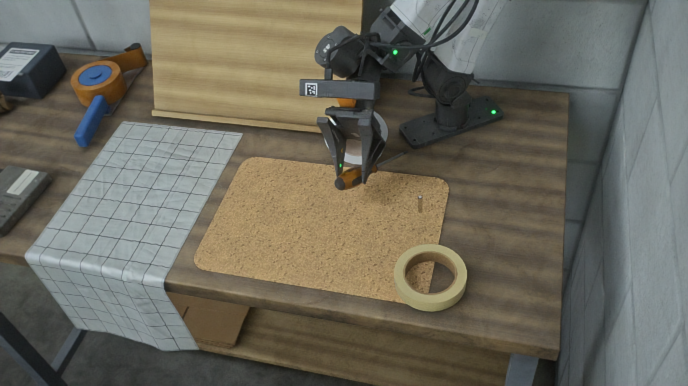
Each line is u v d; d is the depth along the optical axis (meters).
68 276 1.125
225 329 1.760
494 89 1.303
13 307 2.146
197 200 1.170
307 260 1.048
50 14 1.511
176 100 1.325
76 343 1.837
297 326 1.768
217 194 1.177
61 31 1.543
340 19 1.183
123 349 1.991
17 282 2.219
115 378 1.925
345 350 1.702
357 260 1.037
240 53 1.256
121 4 1.432
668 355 0.732
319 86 0.973
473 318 0.947
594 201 1.451
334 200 1.133
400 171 1.170
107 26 1.493
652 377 0.797
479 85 1.345
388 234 1.068
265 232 1.098
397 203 1.113
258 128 1.294
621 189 1.147
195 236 1.112
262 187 1.173
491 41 1.259
